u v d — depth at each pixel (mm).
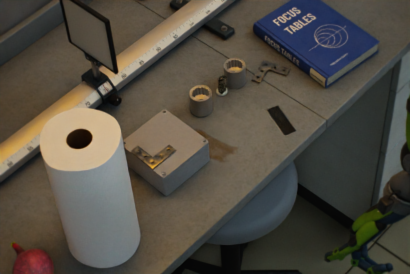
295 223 2591
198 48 1870
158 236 1571
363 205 2390
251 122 1730
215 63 1839
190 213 1599
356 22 1895
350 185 2377
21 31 1864
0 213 1623
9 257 1560
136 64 1798
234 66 1795
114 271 1530
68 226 1457
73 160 1333
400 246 2516
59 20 1937
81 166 1324
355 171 2318
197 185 1639
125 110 1769
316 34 1834
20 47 1887
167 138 1643
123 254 1520
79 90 1752
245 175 1647
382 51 1834
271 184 1991
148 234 1575
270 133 1709
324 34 1833
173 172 1597
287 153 1675
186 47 1875
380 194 2314
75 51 1887
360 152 2249
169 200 1621
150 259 1541
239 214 1943
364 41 1814
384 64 1810
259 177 1642
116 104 1756
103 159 1331
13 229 1599
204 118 1743
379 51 1835
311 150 2413
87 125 1377
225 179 1644
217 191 1628
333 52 1798
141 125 1741
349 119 2196
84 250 1497
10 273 1538
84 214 1407
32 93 1815
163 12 1950
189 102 1773
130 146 1636
